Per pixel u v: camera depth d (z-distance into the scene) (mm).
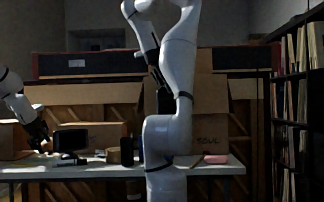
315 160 1951
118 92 1629
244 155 1662
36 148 1225
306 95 2036
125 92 1628
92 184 1702
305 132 2045
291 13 3215
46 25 4338
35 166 1100
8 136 1204
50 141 1338
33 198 1660
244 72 1619
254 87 1598
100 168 1035
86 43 5414
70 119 1700
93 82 1633
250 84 1598
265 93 1594
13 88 1097
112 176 1010
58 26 4804
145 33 1061
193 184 1621
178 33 713
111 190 1680
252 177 1607
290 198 2355
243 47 1576
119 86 1629
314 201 1997
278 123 2680
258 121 1600
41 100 1648
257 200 1587
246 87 1599
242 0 4963
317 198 1996
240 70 1579
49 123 1706
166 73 696
